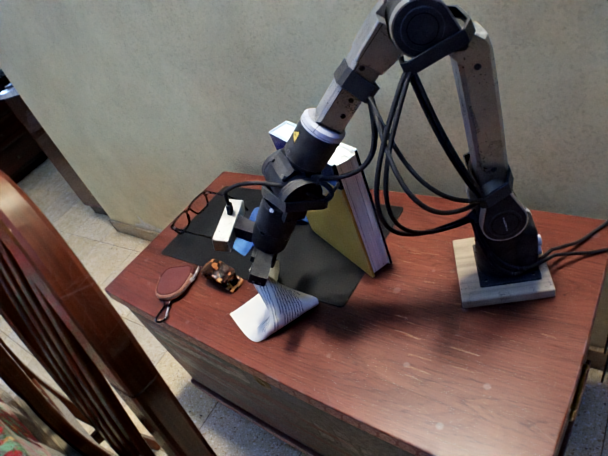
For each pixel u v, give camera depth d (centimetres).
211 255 98.7
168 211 181.4
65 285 28.8
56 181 339.5
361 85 47.7
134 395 31.8
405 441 54.6
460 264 70.3
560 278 63.5
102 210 257.0
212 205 114.7
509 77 67.1
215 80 107.7
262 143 115.0
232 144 122.8
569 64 60.2
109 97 143.1
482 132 50.6
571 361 53.9
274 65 93.6
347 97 49.3
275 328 74.1
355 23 75.9
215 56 101.6
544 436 48.7
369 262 74.9
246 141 118.2
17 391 66.5
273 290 74.5
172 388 143.7
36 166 390.8
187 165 145.4
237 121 114.3
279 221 61.5
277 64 92.9
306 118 52.3
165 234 112.9
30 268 29.1
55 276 28.6
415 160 90.3
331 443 84.6
